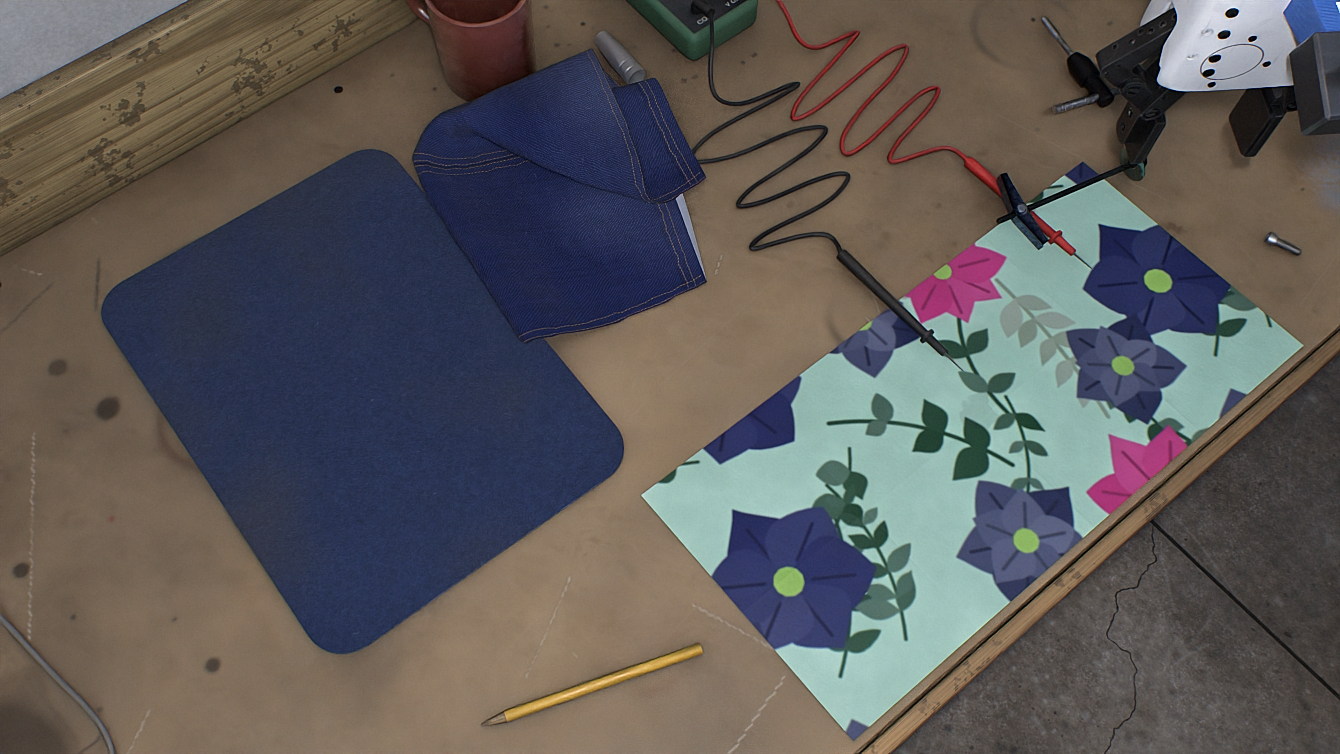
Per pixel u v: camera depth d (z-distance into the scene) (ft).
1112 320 3.125
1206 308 3.143
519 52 3.280
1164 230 3.246
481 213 3.178
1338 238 3.244
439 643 2.745
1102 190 3.301
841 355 3.073
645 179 3.279
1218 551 5.971
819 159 3.342
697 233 3.233
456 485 2.900
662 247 3.197
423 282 3.144
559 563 2.830
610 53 3.431
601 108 3.294
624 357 3.068
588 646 2.745
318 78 3.445
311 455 2.930
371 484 2.899
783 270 3.185
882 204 3.279
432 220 3.228
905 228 3.246
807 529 2.869
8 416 2.980
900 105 3.426
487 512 2.871
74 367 3.039
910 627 2.769
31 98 2.908
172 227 3.222
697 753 2.646
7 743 2.644
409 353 3.054
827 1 3.591
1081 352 3.083
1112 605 5.846
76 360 3.048
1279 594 5.881
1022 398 3.025
